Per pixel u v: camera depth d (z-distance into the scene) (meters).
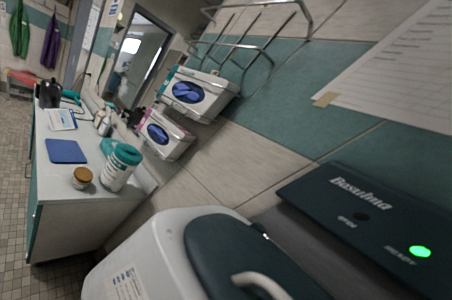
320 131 0.309
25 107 2.748
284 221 0.337
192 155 0.542
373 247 0.237
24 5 2.245
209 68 0.508
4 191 1.330
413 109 0.236
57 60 2.832
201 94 0.456
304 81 0.331
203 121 0.472
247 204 0.402
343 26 0.294
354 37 0.283
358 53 0.278
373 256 0.236
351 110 0.281
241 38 0.433
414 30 0.238
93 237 0.903
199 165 0.518
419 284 0.208
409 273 0.214
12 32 2.366
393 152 0.247
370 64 0.267
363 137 0.270
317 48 0.319
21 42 2.445
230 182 0.438
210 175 0.485
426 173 0.226
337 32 0.299
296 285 0.229
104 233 0.908
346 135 0.284
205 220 0.285
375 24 0.266
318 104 0.313
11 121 2.231
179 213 0.310
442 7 0.223
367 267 0.254
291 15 0.351
